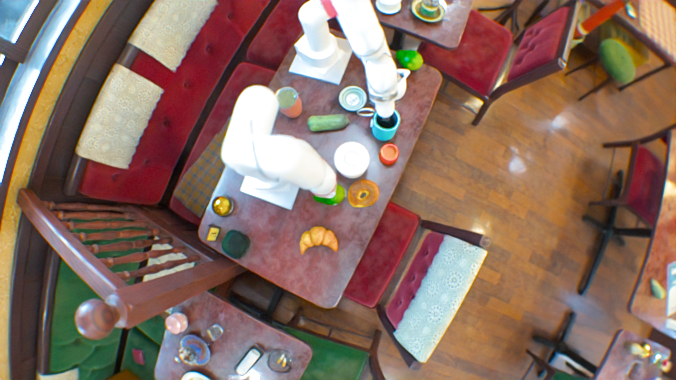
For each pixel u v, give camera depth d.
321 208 0.932
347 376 1.111
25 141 0.552
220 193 0.968
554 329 1.391
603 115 1.429
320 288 0.917
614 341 0.788
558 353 1.304
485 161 1.505
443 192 1.519
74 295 0.838
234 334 0.935
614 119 1.416
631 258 1.347
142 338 1.219
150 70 0.834
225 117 1.216
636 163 1.067
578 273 1.397
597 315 1.356
